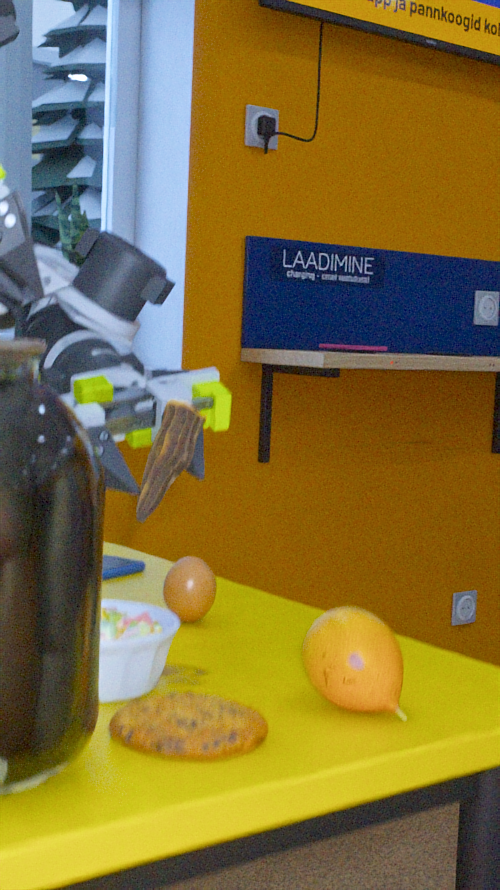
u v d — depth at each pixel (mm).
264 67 2558
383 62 2758
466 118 2939
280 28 2573
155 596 1100
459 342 2980
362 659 762
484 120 2977
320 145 2671
